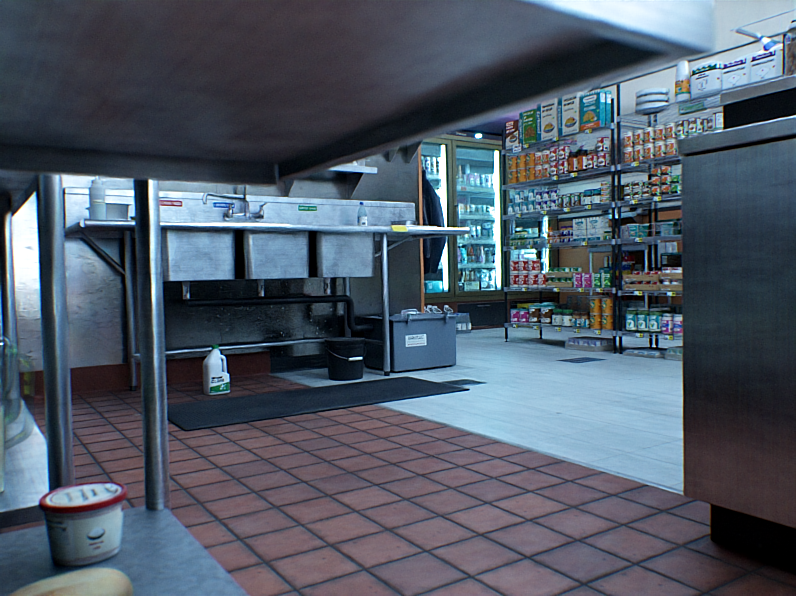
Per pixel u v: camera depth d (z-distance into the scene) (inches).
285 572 56.64
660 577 54.19
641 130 189.08
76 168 25.53
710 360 57.23
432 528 65.69
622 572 55.24
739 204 54.57
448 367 177.17
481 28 13.52
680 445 94.26
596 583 53.41
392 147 22.59
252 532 65.67
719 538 60.59
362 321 187.42
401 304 194.41
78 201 145.76
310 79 16.76
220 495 77.07
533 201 224.98
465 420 113.26
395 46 14.47
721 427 56.64
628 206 200.06
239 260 147.28
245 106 19.27
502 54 15.16
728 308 55.71
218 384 143.35
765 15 233.97
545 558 58.26
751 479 54.66
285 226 146.00
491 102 17.87
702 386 57.94
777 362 52.55
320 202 177.42
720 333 56.38
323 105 19.35
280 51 14.63
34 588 29.07
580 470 83.59
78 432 110.80
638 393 134.24
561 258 316.98
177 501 75.33
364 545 61.92
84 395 146.47
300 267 151.37
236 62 15.31
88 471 87.99
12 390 86.47
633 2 11.44
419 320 171.55
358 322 186.73
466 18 12.97
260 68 15.79
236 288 167.46
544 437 100.51
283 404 129.15
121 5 11.99
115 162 26.28
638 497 73.26
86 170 25.72
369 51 14.76
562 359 188.00
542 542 61.70
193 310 161.76
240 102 18.81
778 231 52.08
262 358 171.45
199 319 162.59
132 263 150.23
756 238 53.53
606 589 52.37
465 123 19.21
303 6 12.21
